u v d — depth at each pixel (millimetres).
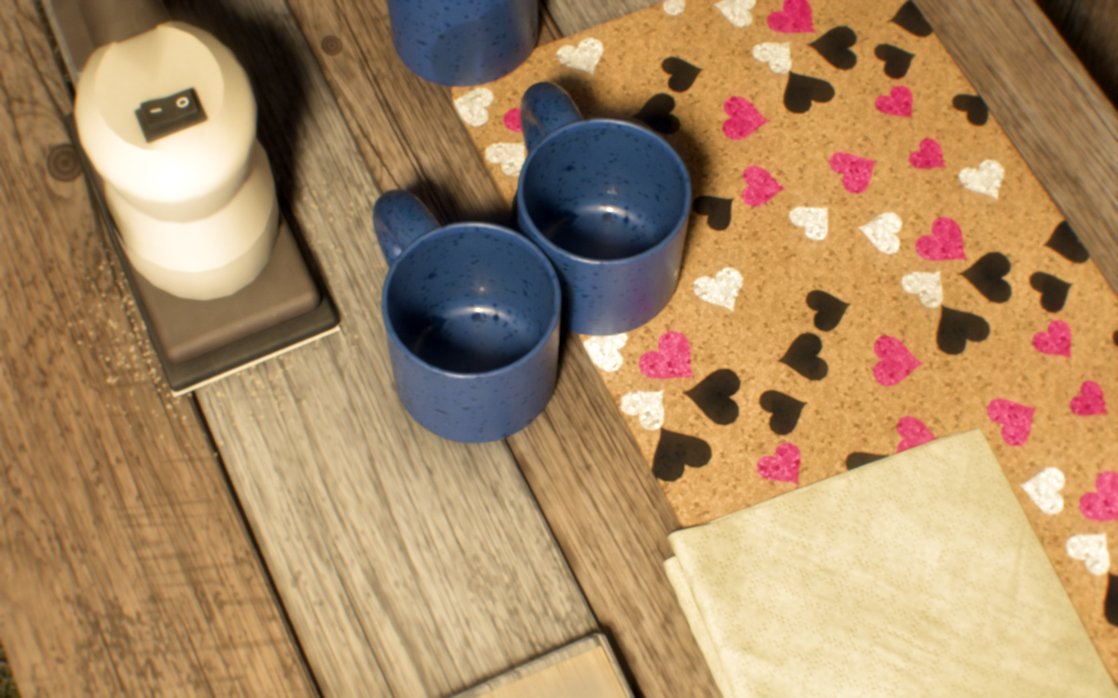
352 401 891
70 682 817
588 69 984
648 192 906
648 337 906
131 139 796
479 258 870
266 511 861
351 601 842
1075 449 883
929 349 907
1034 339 912
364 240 935
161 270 864
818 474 873
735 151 961
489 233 850
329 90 981
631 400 890
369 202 946
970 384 899
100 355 899
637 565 854
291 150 960
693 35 997
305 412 887
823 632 831
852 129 970
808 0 1011
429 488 870
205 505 862
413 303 876
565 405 892
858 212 945
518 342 898
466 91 975
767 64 989
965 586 843
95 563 846
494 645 833
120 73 813
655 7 1006
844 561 848
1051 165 969
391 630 835
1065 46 1008
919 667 824
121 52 819
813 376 898
